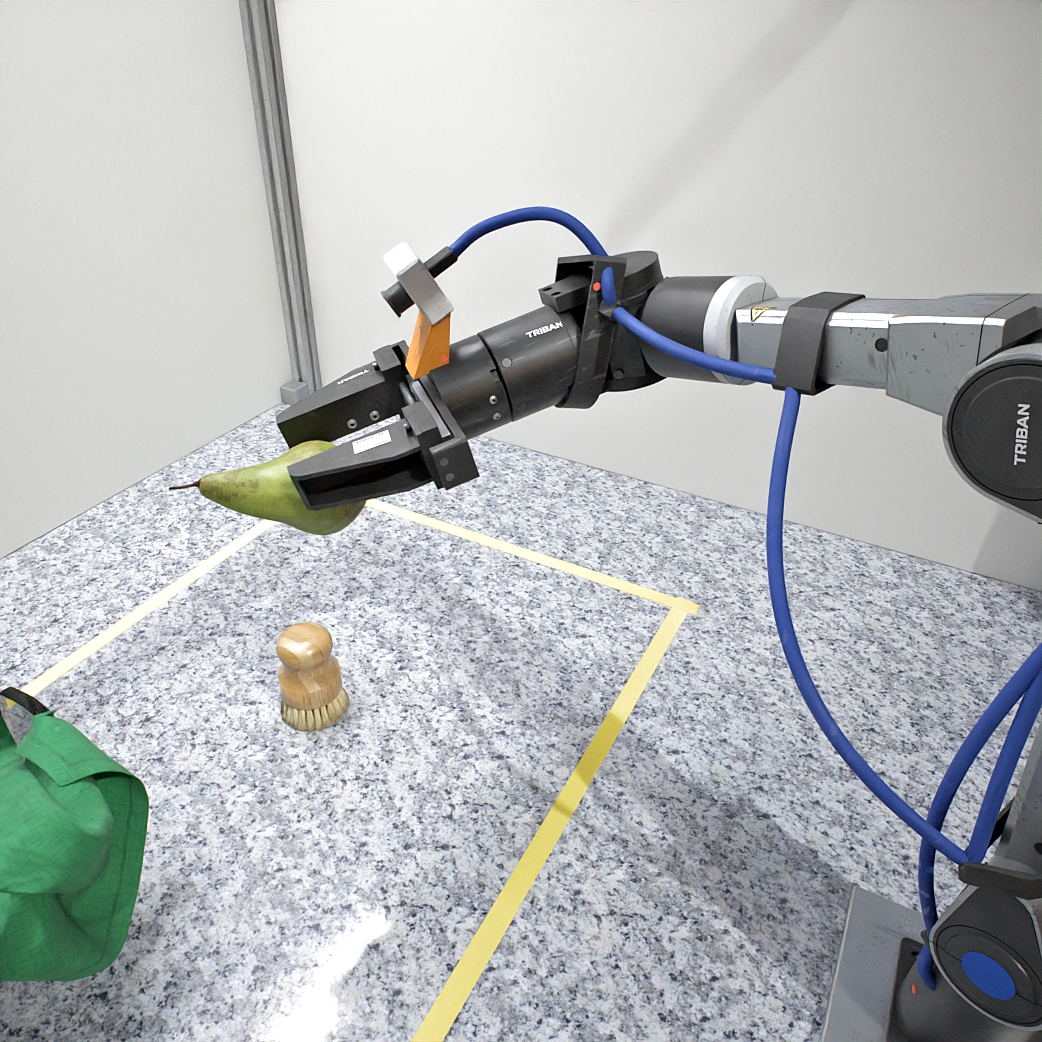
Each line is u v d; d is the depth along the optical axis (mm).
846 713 733
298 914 566
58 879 445
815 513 965
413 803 643
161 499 994
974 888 400
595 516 986
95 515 963
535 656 784
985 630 831
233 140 1006
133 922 558
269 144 1042
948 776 384
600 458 1071
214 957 540
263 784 655
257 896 576
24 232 812
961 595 877
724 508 1008
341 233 1087
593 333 473
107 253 899
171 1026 504
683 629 821
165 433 1041
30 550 903
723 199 839
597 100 849
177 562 892
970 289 774
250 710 719
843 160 771
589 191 901
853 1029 503
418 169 987
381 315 1124
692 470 1015
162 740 689
